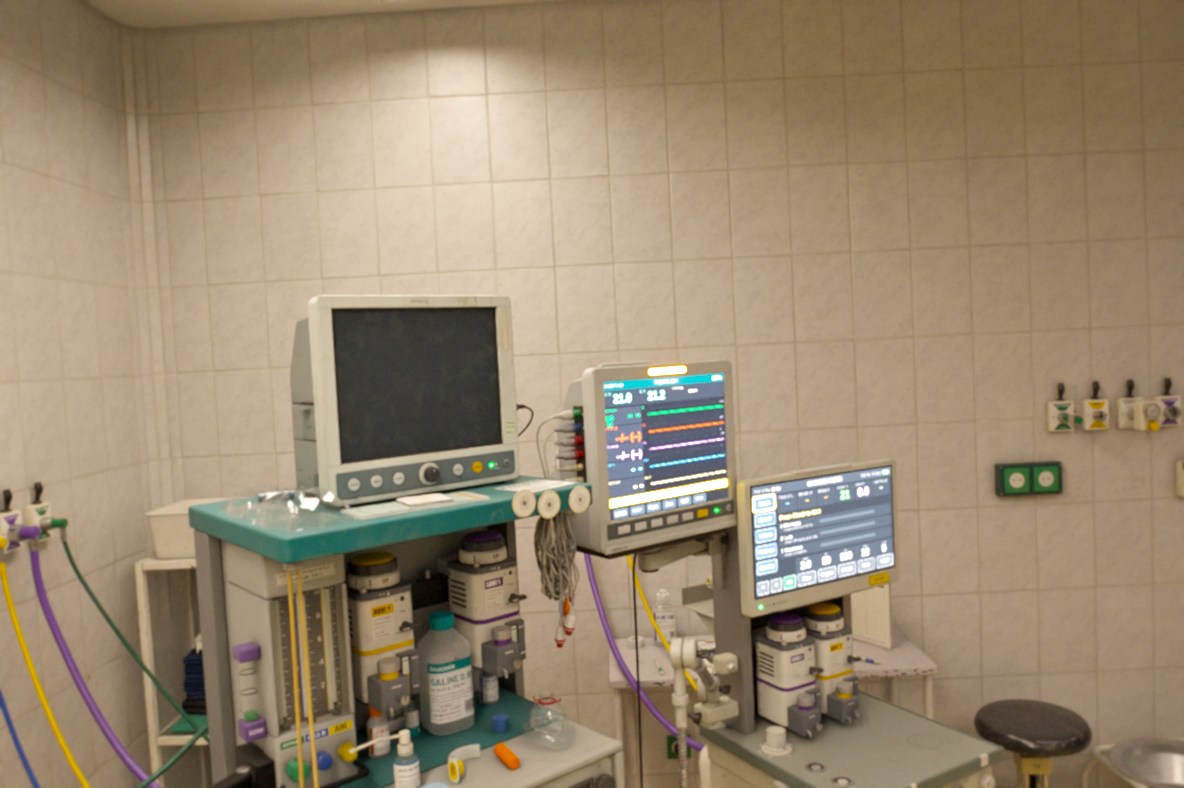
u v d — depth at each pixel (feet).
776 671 6.938
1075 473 10.095
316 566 4.829
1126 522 10.105
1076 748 8.937
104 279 9.468
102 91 9.568
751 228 10.061
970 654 10.217
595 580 9.742
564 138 10.065
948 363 10.075
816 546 6.847
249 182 10.174
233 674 5.146
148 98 10.137
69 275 8.844
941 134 9.961
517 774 4.941
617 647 9.962
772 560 6.627
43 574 8.212
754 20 9.955
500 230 10.129
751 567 6.537
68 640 8.532
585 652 10.323
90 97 9.344
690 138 10.031
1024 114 9.934
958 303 10.041
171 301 10.261
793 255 10.068
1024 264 10.004
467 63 10.055
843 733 6.916
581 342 10.164
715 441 6.498
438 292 10.183
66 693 8.451
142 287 10.121
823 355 10.105
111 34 9.788
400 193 10.139
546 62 10.032
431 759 5.147
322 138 10.131
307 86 10.109
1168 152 9.909
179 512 10.007
